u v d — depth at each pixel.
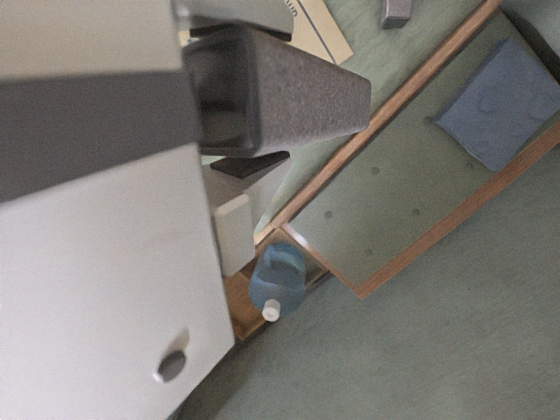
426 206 0.574
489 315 0.441
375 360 0.574
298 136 0.065
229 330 0.058
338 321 0.798
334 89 0.081
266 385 0.848
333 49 0.267
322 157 0.308
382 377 0.526
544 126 0.492
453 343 0.458
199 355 0.051
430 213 0.578
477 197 0.582
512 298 0.429
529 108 0.465
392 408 0.459
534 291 0.407
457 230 0.665
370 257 0.630
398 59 0.266
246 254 0.065
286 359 0.872
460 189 0.553
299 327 0.965
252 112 0.051
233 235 0.058
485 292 0.479
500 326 0.413
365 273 0.646
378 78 0.274
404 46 0.261
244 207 0.058
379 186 0.575
